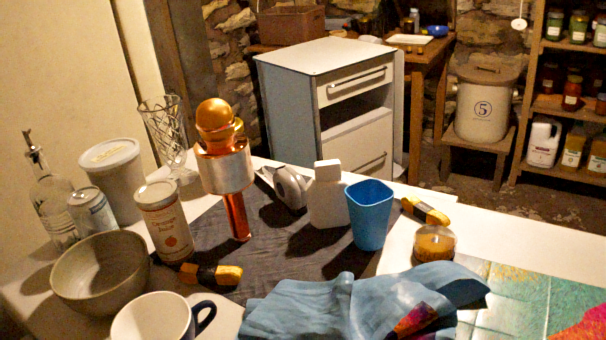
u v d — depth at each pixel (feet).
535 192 6.912
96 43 2.682
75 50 2.557
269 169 2.850
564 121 7.366
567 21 6.515
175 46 7.761
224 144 1.851
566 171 6.584
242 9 7.785
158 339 1.630
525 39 7.030
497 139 6.770
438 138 8.566
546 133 6.433
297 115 5.195
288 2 8.989
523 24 5.781
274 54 5.487
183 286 1.937
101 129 2.874
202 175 1.899
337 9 8.829
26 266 2.139
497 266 1.846
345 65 4.722
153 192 1.946
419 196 2.407
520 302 1.644
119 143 2.415
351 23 8.300
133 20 2.898
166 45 7.693
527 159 6.876
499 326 1.556
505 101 6.405
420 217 2.207
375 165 5.909
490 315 1.610
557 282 1.706
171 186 1.978
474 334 1.542
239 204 2.055
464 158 8.170
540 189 6.972
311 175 2.733
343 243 2.107
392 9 8.180
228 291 1.883
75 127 2.686
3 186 2.309
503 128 6.694
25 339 1.746
